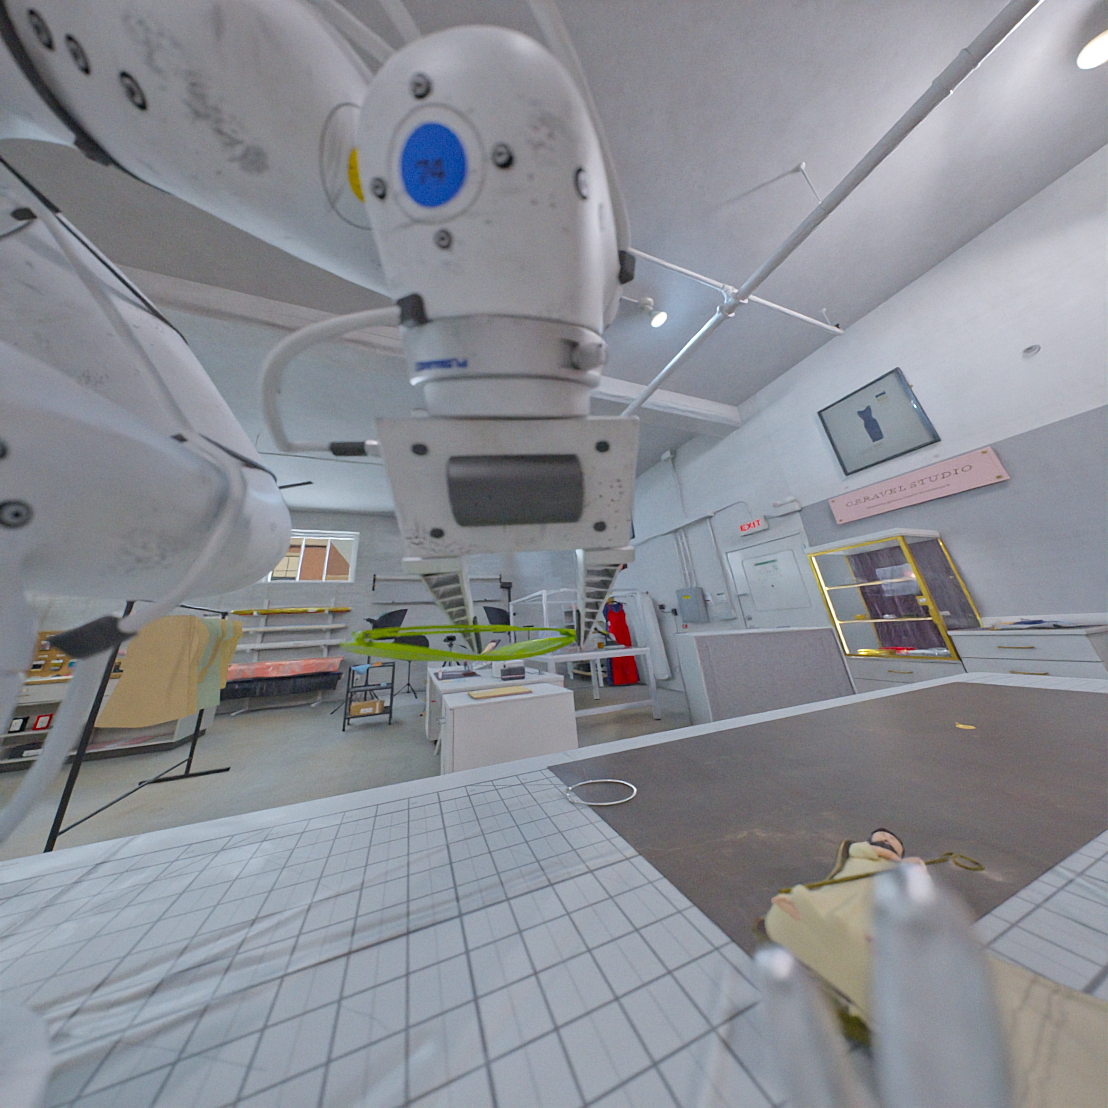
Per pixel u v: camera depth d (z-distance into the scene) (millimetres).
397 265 115
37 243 161
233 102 104
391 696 3963
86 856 273
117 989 162
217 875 240
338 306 2630
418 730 3559
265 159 115
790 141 1867
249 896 218
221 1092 122
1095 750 351
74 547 99
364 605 6378
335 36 115
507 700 1784
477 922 188
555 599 7721
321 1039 137
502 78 89
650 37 1509
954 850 219
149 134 115
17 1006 85
